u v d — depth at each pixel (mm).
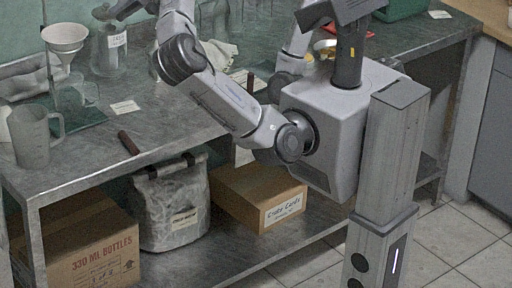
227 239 3305
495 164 3653
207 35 3157
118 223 2943
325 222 3411
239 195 3334
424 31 3266
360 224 2280
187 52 1947
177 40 1946
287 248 3277
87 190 3082
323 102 2154
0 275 2352
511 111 3496
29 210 2369
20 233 2877
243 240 3304
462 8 3523
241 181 3401
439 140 3859
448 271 3506
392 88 2138
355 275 2372
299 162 2263
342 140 2137
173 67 1952
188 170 3163
